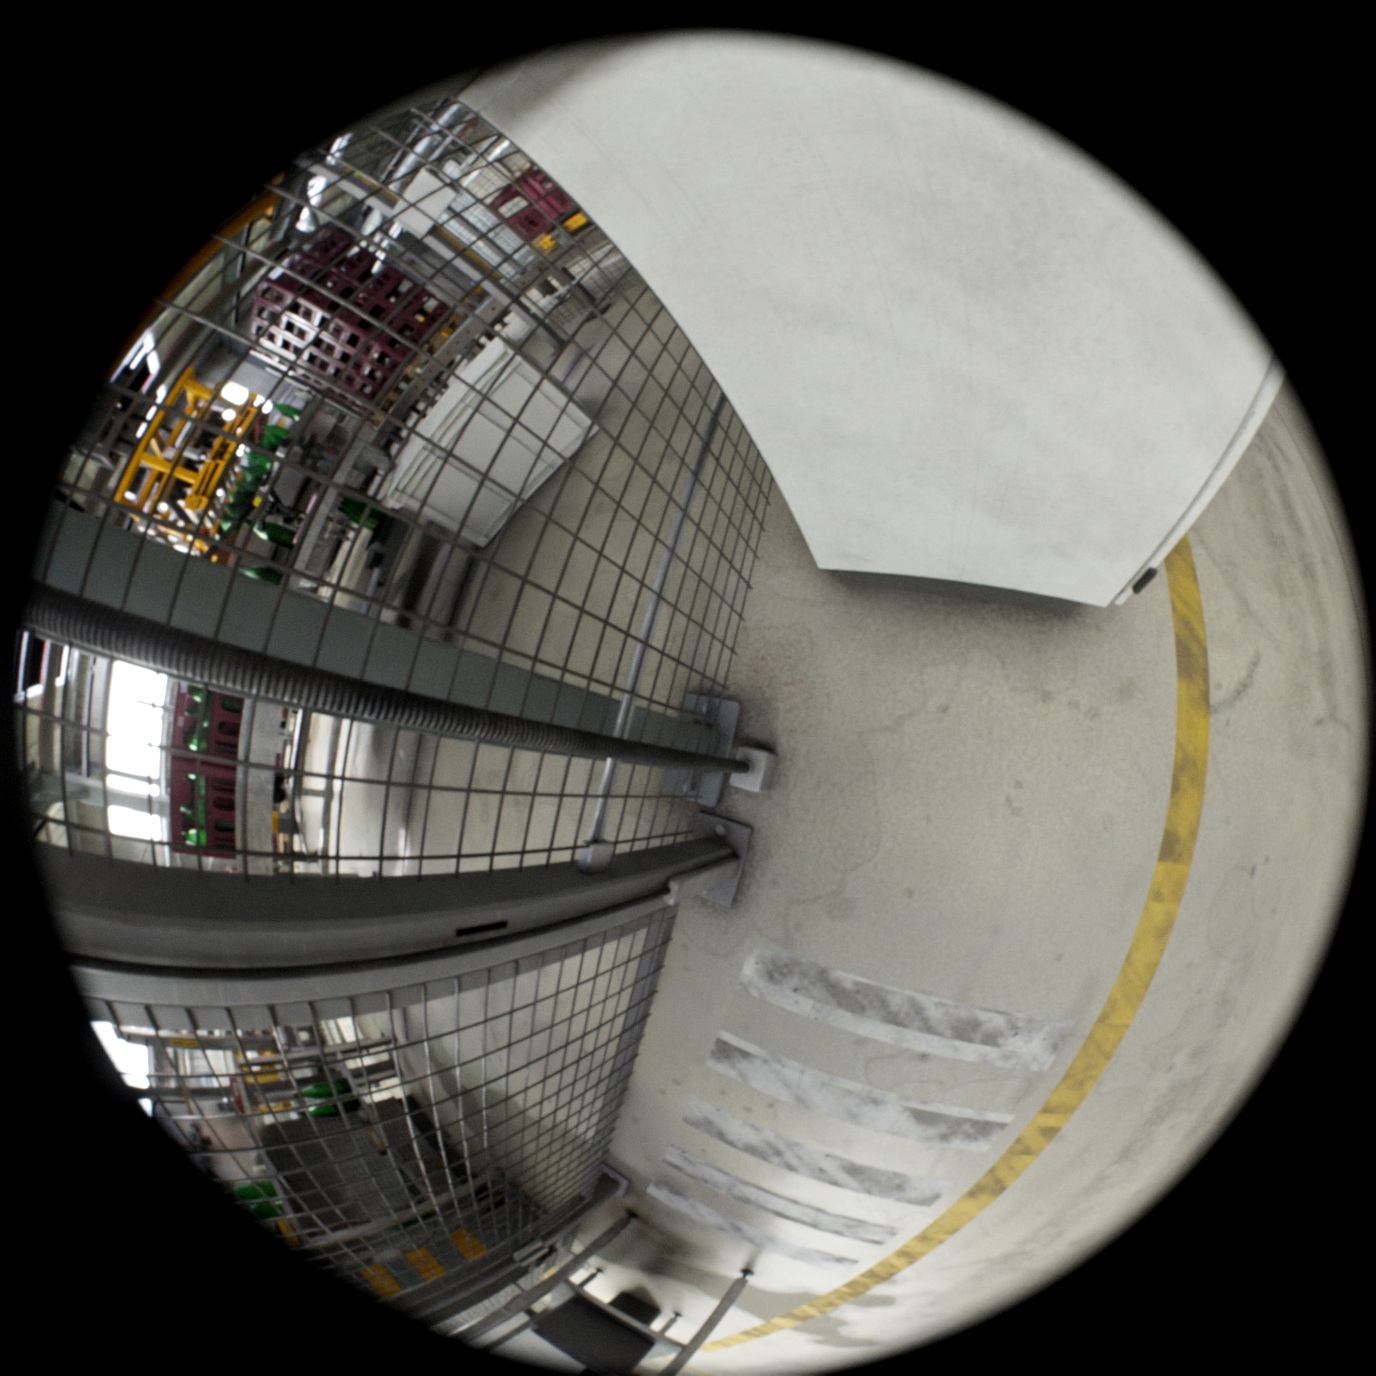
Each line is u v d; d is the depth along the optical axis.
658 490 0.858
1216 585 0.246
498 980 0.260
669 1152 0.508
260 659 0.099
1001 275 0.083
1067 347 0.101
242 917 0.093
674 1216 0.436
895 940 0.460
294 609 0.152
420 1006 1.051
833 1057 0.447
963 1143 0.281
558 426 0.997
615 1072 0.477
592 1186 0.435
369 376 2.105
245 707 0.851
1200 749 0.259
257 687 0.099
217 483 0.073
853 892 0.508
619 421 1.026
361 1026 1.514
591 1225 0.506
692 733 0.569
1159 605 0.321
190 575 0.087
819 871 0.539
